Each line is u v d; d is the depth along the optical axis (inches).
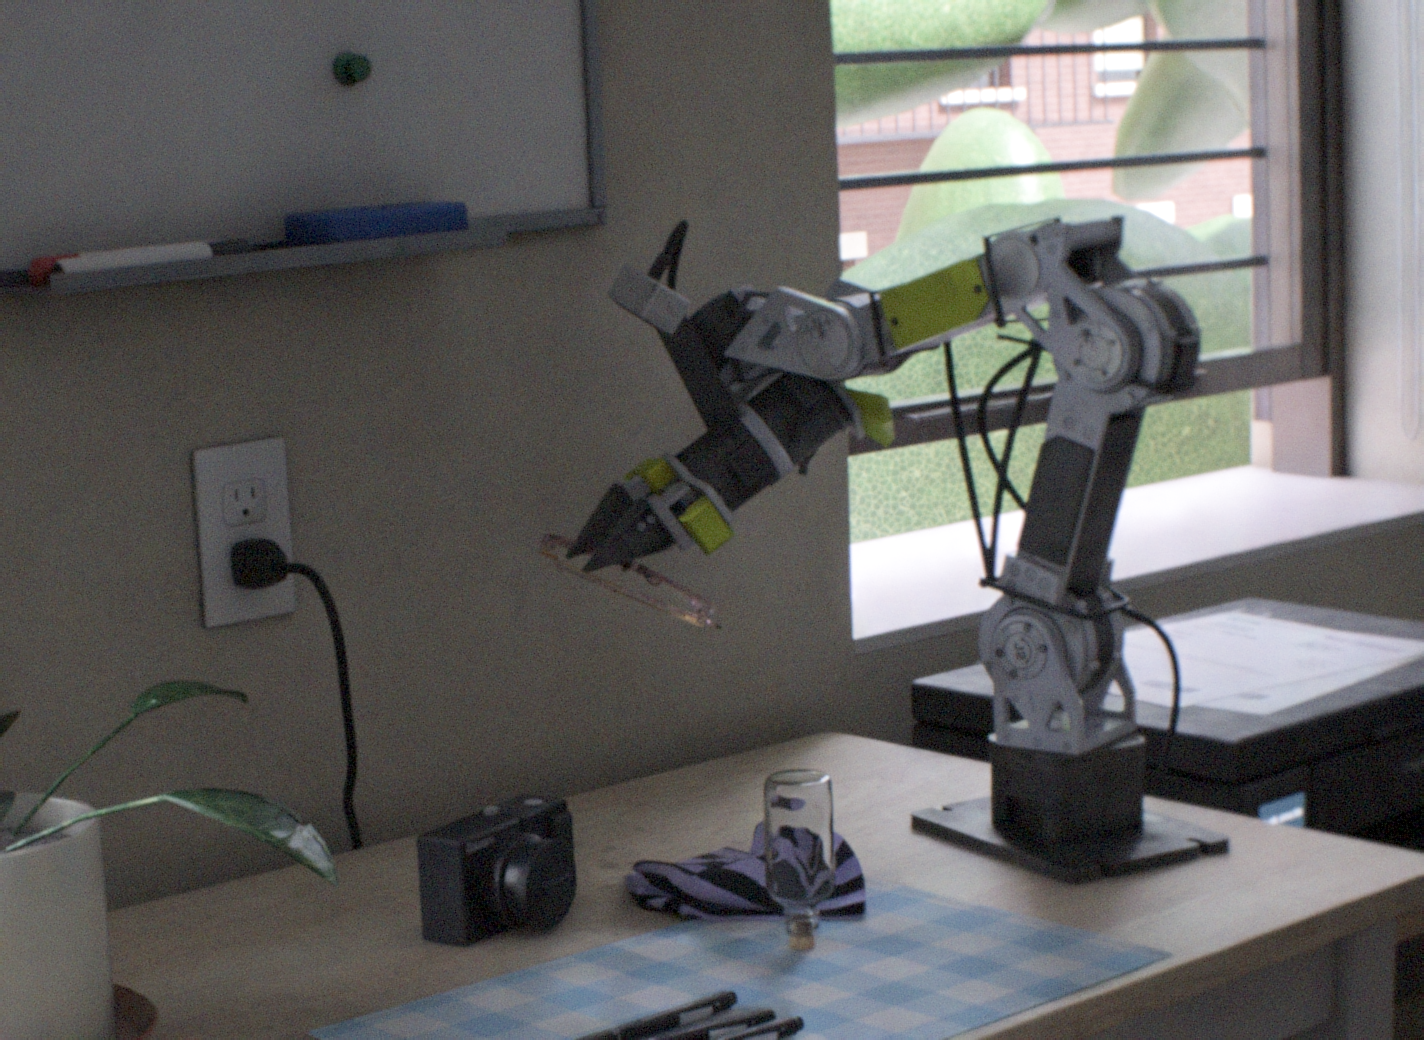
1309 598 102.96
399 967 67.31
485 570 79.80
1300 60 110.06
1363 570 104.80
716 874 69.68
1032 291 70.21
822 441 77.14
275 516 75.09
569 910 70.97
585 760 83.02
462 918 68.33
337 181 74.66
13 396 70.18
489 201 77.71
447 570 79.01
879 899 70.22
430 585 78.74
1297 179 111.10
